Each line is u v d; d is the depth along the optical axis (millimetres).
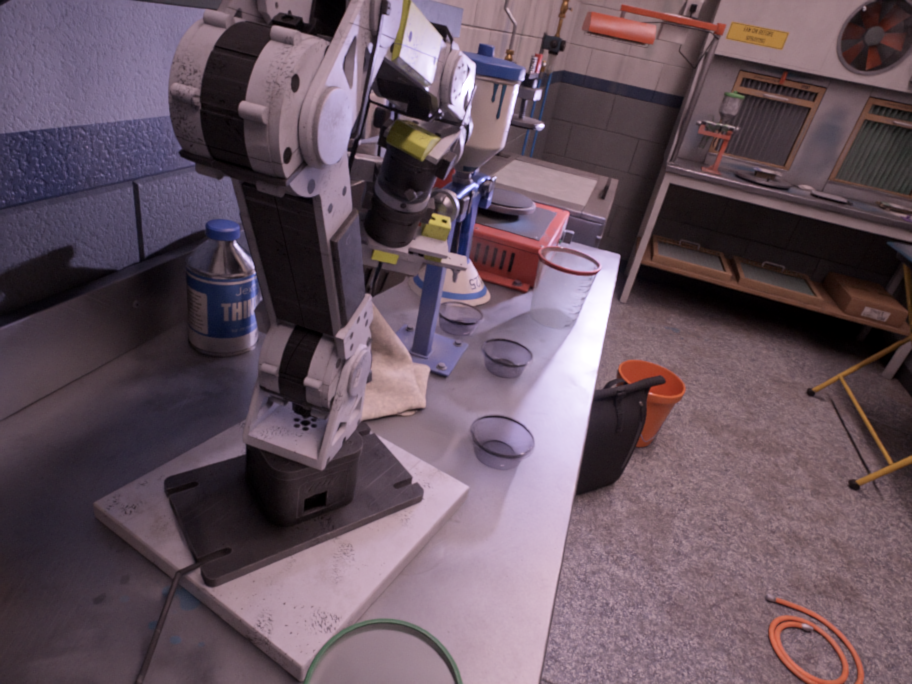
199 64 292
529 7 2328
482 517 608
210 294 723
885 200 3354
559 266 970
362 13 322
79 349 666
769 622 1706
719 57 3306
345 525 528
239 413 678
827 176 3398
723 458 2384
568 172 2045
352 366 481
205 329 748
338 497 537
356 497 560
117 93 639
